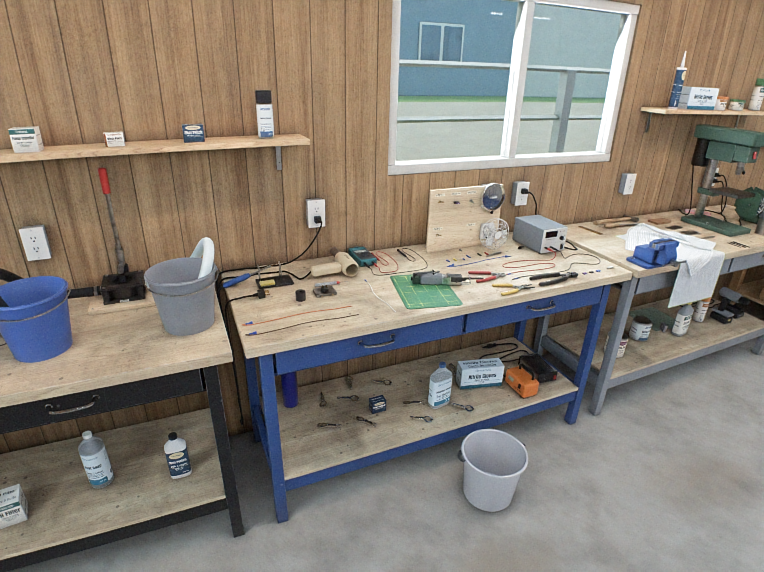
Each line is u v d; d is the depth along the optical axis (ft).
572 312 10.031
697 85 8.877
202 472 6.038
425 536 6.177
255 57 5.681
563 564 5.828
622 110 8.357
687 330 9.657
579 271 6.862
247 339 4.985
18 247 5.450
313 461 6.273
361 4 5.917
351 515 6.449
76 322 5.202
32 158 4.733
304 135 6.301
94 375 4.337
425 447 6.911
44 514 5.348
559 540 6.139
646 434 7.989
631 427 8.147
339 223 7.025
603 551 5.990
